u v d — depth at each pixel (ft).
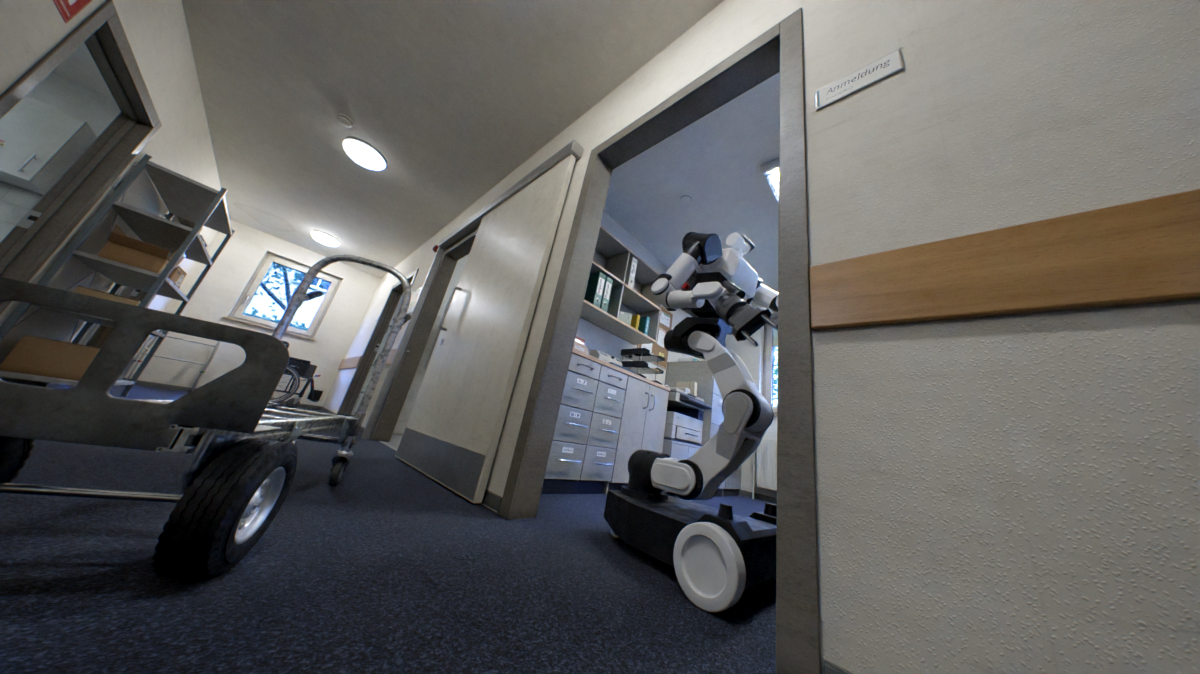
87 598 1.683
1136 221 1.708
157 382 13.987
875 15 3.293
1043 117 2.157
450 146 9.206
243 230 16.264
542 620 2.188
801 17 3.932
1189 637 1.301
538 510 4.979
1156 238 1.648
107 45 5.848
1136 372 1.591
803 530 2.193
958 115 2.489
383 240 15.420
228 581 2.016
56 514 2.437
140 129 7.599
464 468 5.089
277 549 2.496
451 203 11.747
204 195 8.938
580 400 6.963
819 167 3.108
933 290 2.161
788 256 2.955
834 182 2.956
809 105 3.439
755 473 12.244
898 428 2.088
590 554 3.542
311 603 1.949
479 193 10.951
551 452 6.285
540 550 3.404
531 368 5.211
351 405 14.528
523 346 5.437
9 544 1.999
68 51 5.073
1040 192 2.039
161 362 14.109
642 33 5.903
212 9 6.764
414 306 10.882
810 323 2.636
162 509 2.820
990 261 2.027
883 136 2.810
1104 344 1.681
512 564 2.957
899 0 3.173
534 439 4.662
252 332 2.114
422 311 10.783
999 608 1.611
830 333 2.541
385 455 7.381
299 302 4.514
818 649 1.949
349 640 1.712
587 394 7.131
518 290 6.084
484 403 5.412
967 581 1.703
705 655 2.122
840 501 2.149
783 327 2.759
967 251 2.116
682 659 2.040
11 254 6.329
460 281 8.643
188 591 1.866
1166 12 1.954
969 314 2.010
